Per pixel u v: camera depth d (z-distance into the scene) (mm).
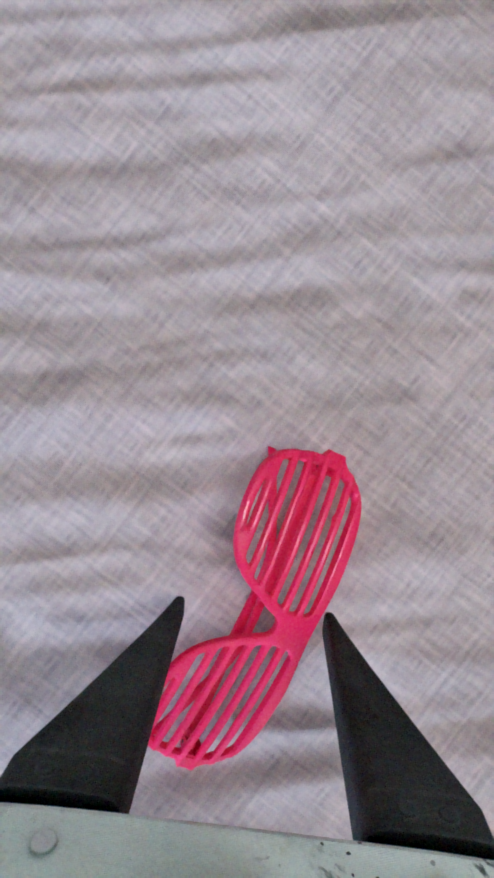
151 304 247
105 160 244
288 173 247
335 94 247
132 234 246
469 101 249
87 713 168
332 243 249
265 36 244
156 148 244
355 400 253
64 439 248
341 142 248
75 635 253
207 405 250
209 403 250
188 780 258
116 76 242
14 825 128
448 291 253
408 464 255
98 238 245
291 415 252
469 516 258
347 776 167
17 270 244
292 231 248
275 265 249
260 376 251
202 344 249
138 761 161
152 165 245
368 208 249
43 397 247
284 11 244
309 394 252
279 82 245
